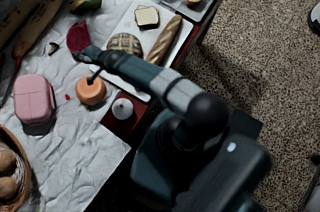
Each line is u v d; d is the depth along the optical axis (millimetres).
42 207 1205
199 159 1089
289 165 2194
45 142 1273
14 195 1213
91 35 1406
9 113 1292
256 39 2421
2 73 1334
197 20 1458
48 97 1262
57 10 1425
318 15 2391
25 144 1264
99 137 1286
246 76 2339
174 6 1467
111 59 903
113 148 1277
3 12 1401
